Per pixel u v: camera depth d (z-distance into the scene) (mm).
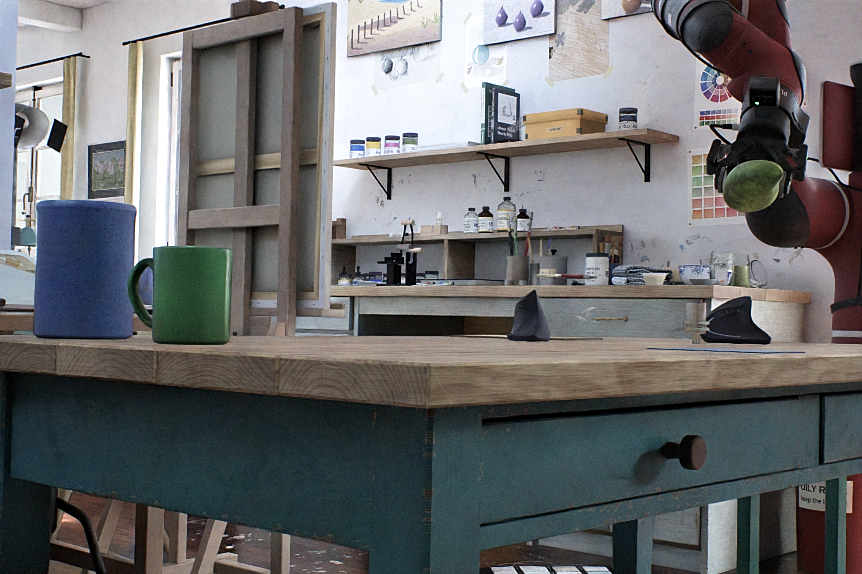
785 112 1817
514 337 1753
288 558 3171
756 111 1791
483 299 4366
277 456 1045
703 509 3742
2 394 1340
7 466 1342
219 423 1100
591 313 4019
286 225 3187
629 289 3921
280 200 3206
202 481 1113
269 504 1050
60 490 3587
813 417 1446
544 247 5054
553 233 4755
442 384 851
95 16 7389
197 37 3480
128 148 6917
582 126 4711
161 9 6934
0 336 1373
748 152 1776
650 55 4744
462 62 5395
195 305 1171
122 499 1197
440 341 1619
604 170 4868
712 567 3748
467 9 5386
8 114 3464
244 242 3345
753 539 2304
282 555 3155
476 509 956
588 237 4830
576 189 4957
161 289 1178
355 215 5814
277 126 3343
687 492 1224
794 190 2196
